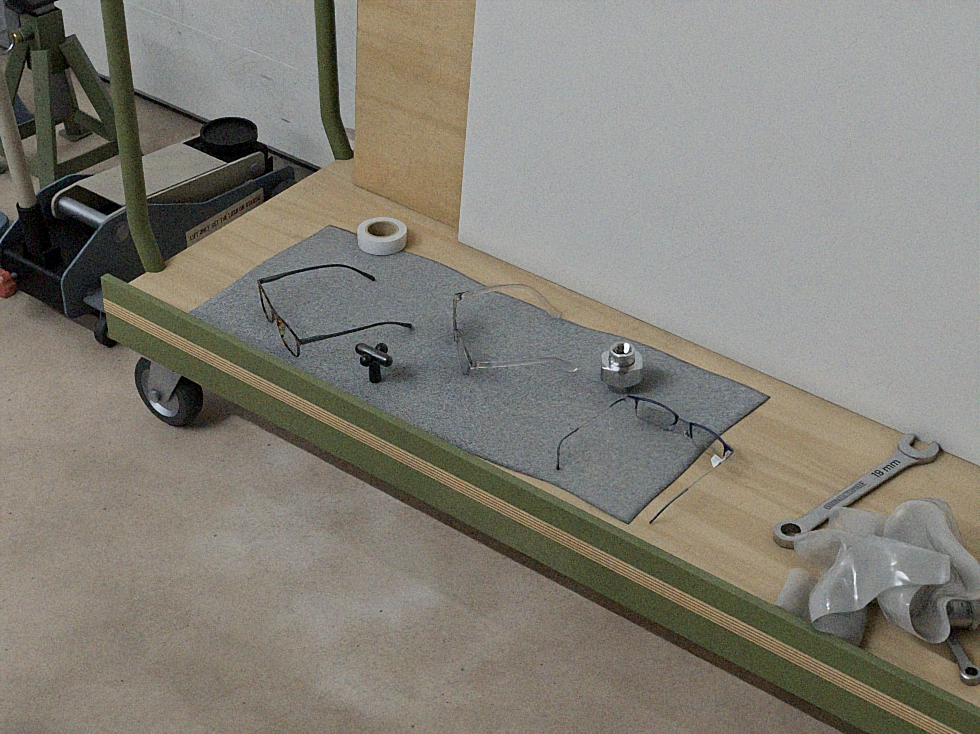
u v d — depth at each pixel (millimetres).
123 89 2288
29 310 2688
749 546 2017
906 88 2009
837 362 2183
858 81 2040
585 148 2294
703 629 1969
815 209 2129
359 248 2461
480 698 2109
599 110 2262
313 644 2174
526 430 2169
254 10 2870
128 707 2099
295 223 2509
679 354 2282
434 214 2511
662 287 2298
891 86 2019
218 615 2211
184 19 2980
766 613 1900
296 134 2941
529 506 2051
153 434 2471
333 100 2598
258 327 2325
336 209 2535
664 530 2037
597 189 2305
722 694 2113
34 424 2488
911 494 2082
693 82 2168
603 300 2360
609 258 2331
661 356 2278
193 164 2747
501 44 2316
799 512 2059
